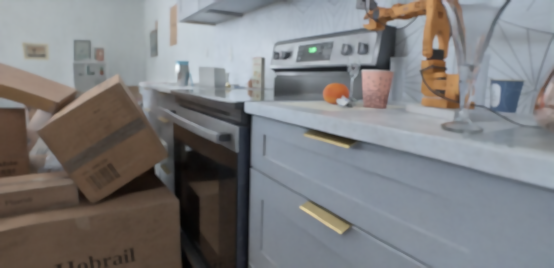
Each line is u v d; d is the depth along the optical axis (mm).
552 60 746
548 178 281
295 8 1673
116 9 5523
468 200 366
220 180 994
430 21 651
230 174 919
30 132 1716
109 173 1212
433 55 665
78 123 1127
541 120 380
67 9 5087
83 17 5248
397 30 1136
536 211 306
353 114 601
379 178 496
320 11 1500
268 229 828
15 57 4831
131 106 1204
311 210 617
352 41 1210
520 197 315
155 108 2047
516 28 795
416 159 430
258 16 2027
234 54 2388
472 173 361
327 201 601
